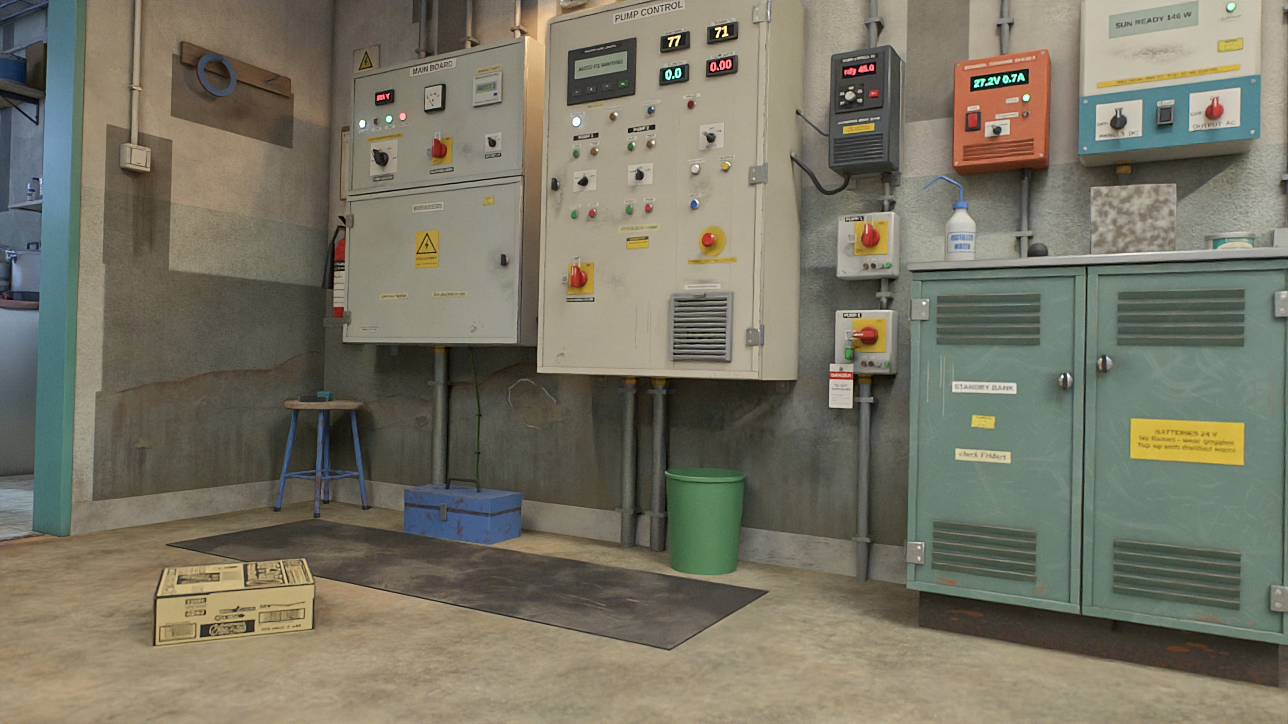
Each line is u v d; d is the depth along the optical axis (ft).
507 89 10.033
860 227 8.350
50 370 9.759
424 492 10.162
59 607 6.920
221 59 10.907
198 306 10.968
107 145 9.977
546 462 10.572
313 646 6.118
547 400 10.572
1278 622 5.594
